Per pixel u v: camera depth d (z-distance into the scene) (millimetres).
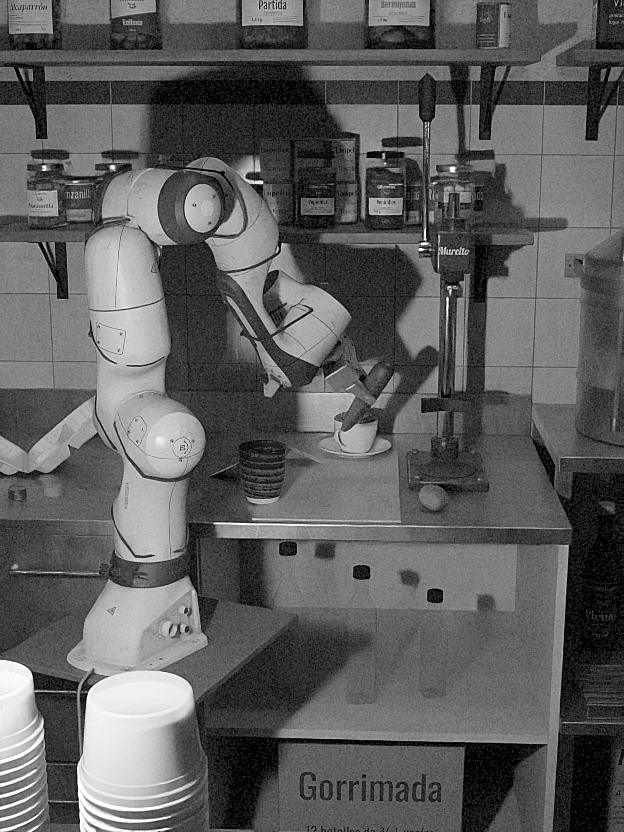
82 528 2151
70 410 2747
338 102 2572
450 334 2405
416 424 2716
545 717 2280
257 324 1978
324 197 2414
